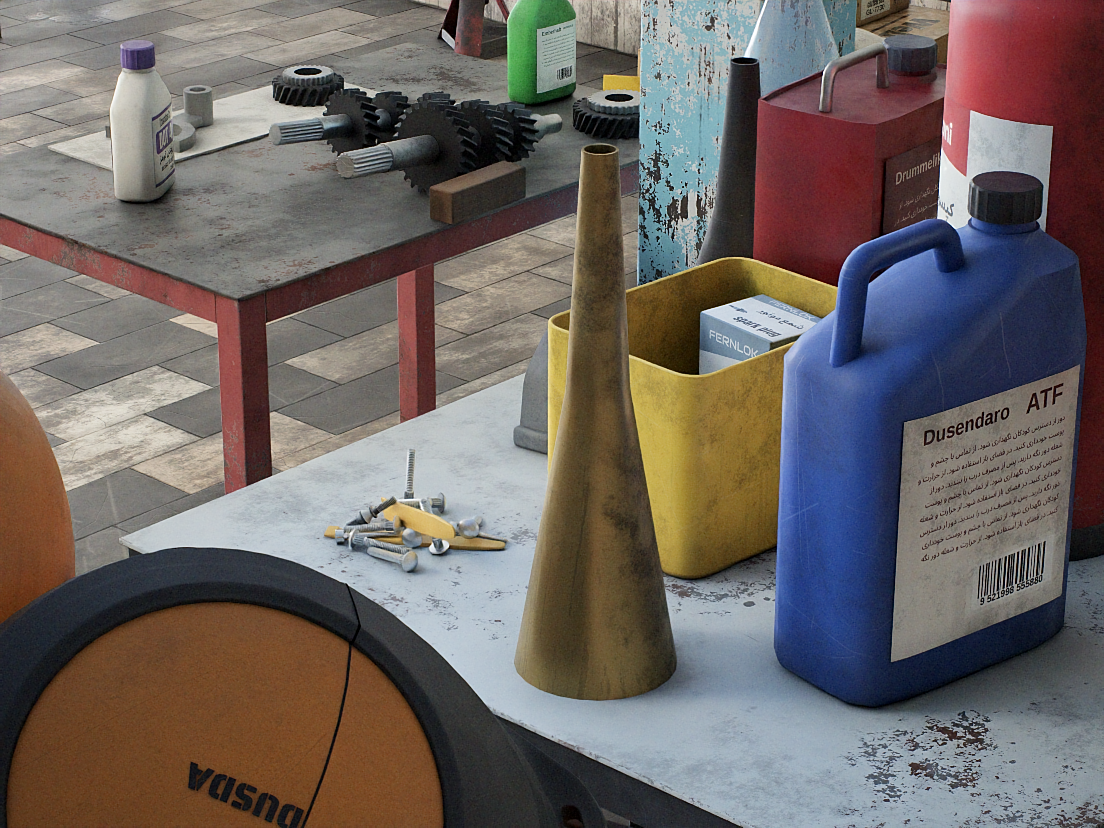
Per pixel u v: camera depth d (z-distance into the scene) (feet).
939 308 5.543
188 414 14.817
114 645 1.451
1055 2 5.867
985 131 6.020
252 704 1.431
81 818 1.396
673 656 5.850
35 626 1.464
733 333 6.463
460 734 1.489
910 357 5.467
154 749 1.409
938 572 5.645
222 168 8.616
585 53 21.182
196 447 14.422
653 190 8.441
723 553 6.257
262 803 1.404
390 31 21.745
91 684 1.434
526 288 16.557
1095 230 6.031
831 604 5.663
